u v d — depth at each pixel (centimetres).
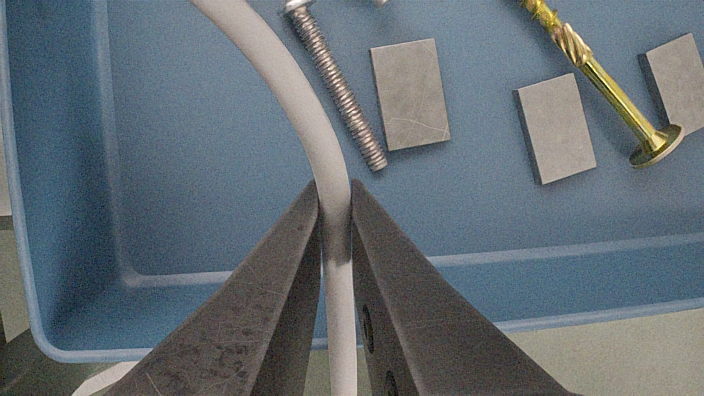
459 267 16.2
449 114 15.8
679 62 15.6
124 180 15.4
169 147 15.4
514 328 11.5
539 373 5.8
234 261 15.9
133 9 14.8
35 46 11.3
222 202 15.7
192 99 15.3
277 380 6.9
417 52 15.0
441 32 15.5
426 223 16.2
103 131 15.0
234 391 5.6
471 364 5.9
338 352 10.7
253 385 5.7
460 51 15.6
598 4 15.7
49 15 12.0
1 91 10.1
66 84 12.9
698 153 16.5
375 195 16.0
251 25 7.9
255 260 7.9
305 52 15.3
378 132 15.7
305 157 15.7
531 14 15.6
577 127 15.6
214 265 15.9
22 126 10.7
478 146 16.0
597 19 15.7
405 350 6.2
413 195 16.0
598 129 16.2
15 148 10.4
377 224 8.8
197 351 6.1
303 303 8.4
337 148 9.1
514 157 16.1
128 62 15.0
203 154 15.5
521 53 15.7
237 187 15.7
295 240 8.4
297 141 15.6
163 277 15.8
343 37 15.3
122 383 5.6
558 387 5.6
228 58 15.2
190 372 5.8
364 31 15.3
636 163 15.4
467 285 14.4
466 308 6.8
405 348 6.2
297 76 8.3
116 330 12.2
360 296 9.3
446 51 15.6
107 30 14.8
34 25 11.2
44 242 11.3
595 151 16.3
